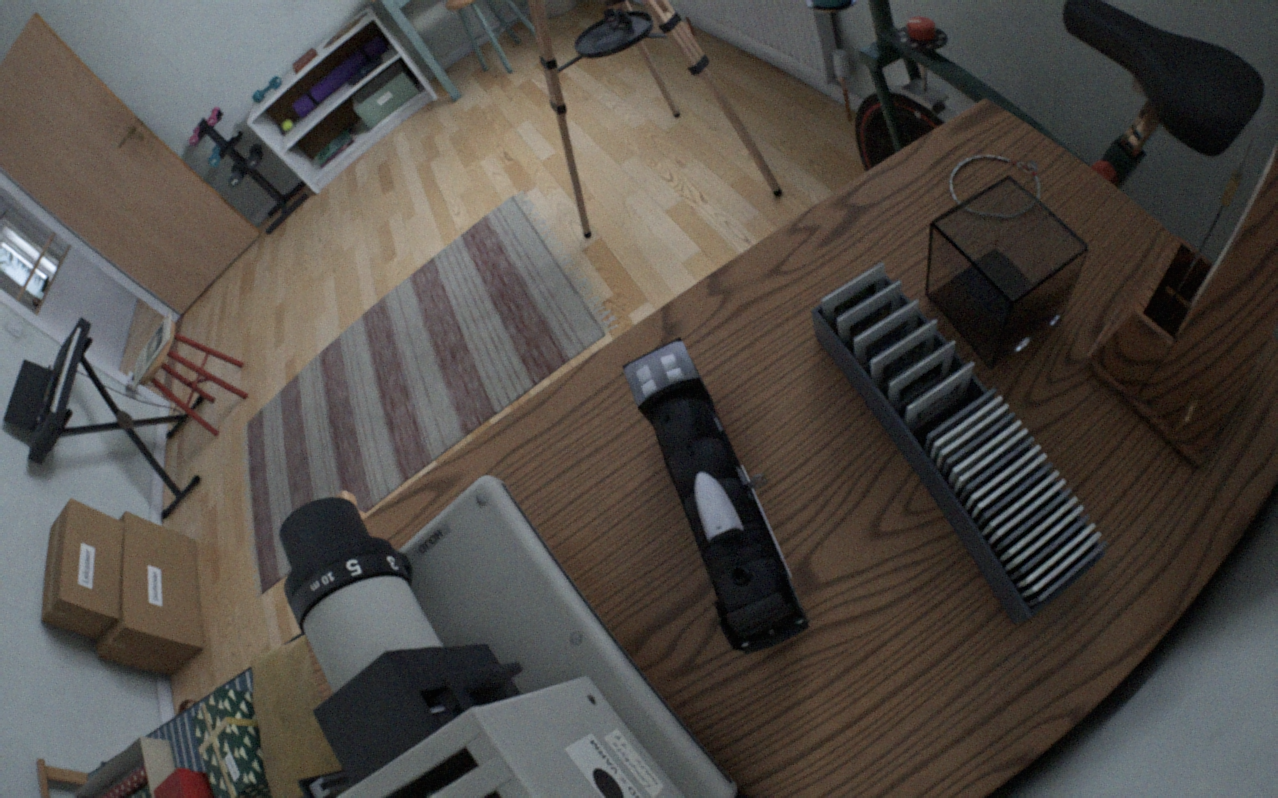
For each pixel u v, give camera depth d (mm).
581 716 244
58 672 1077
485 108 2419
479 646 301
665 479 391
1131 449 278
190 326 2775
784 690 301
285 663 702
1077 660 240
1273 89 372
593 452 421
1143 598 237
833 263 422
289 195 2894
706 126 1787
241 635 1516
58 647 1136
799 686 299
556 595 313
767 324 419
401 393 1702
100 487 1736
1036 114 937
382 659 224
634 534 381
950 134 440
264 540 1658
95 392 1933
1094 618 247
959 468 273
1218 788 87
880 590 308
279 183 2869
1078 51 719
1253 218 151
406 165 2441
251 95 2401
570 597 314
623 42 1229
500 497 346
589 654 297
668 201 1673
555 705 233
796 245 442
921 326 344
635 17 1283
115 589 1330
